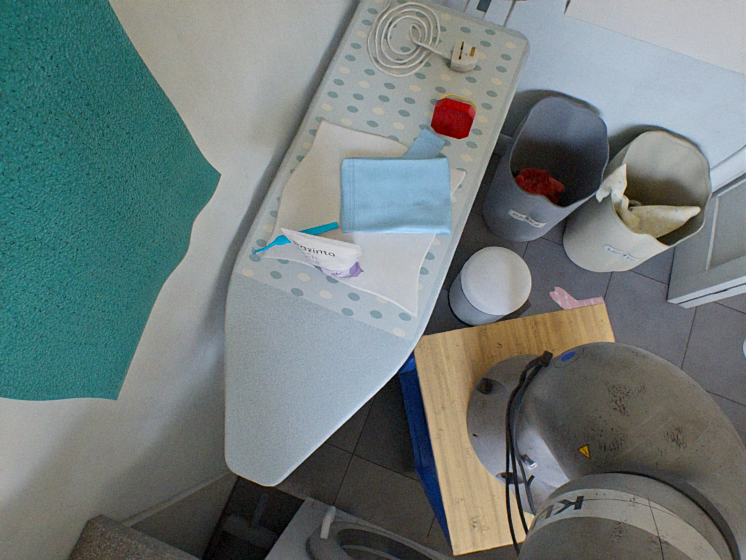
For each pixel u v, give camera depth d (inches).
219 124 28.38
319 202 36.34
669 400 17.89
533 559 12.40
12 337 14.98
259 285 34.85
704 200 57.50
